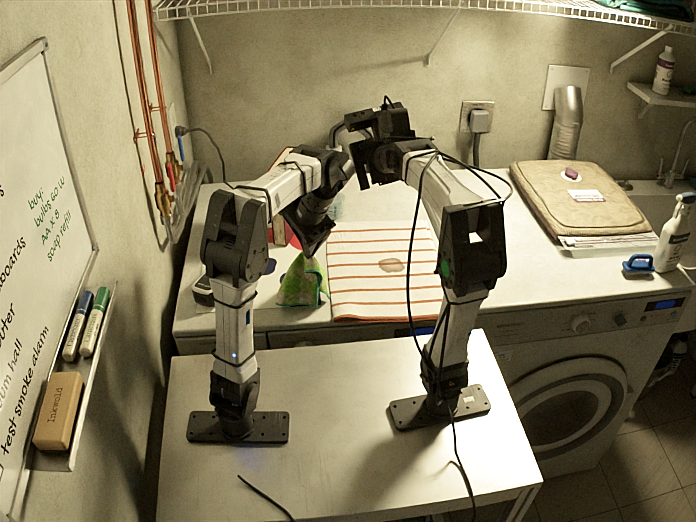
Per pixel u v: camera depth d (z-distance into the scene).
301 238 1.154
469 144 1.895
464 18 1.605
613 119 1.881
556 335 1.372
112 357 0.883
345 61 1.660
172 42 1.469
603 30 1.654
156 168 1.153
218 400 0.977
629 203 1.563
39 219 0.618
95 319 0.684
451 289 0.836
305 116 1.763
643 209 1.992
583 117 1.866
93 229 0.837
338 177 1.006
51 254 0.651
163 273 1.305
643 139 1.947
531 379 1.444
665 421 2.106
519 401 1.461
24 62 0.552
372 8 1.560
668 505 1.778
